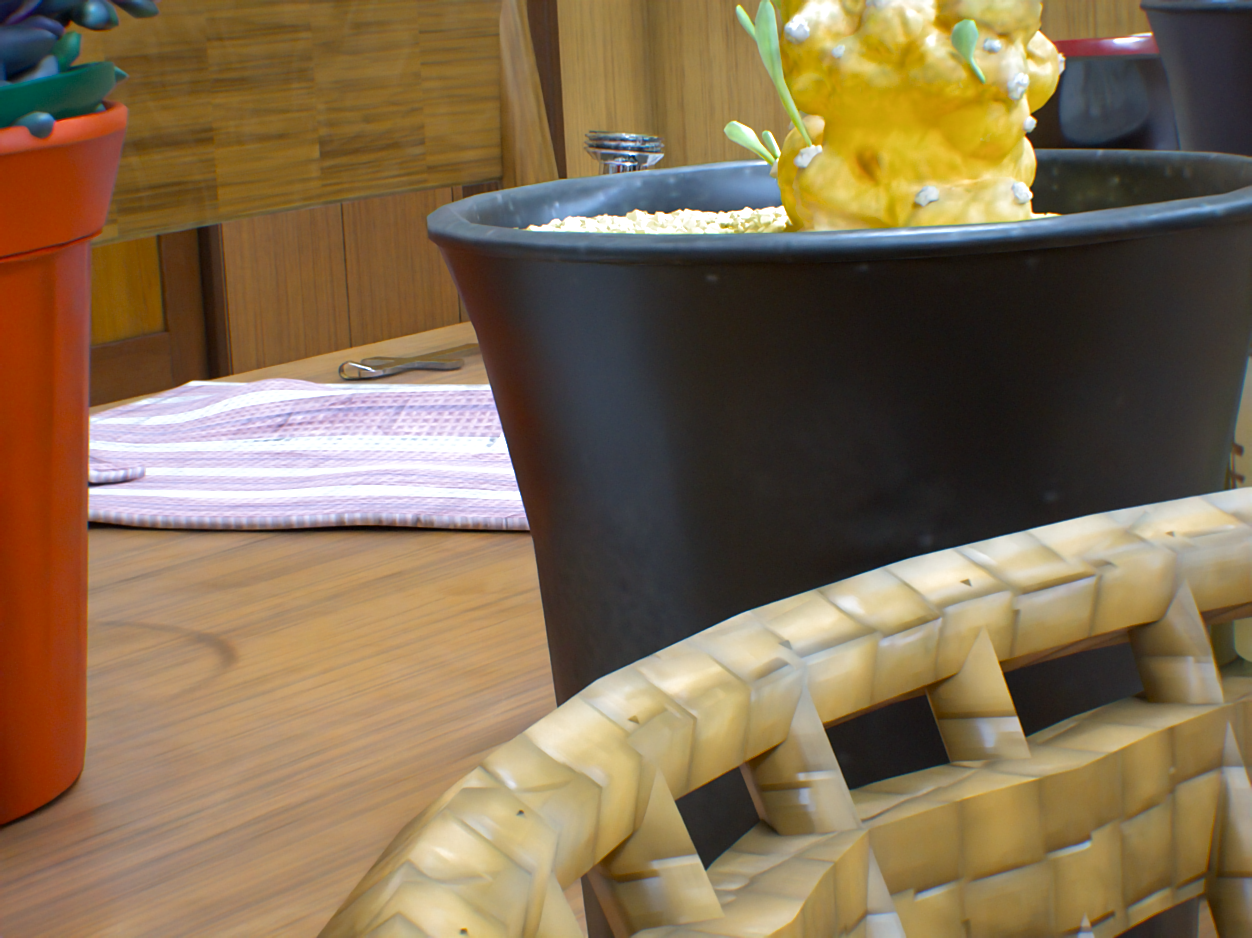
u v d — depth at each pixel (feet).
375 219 19.697
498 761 0.674
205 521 2.346
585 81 13.499
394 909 0.578
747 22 1.163
